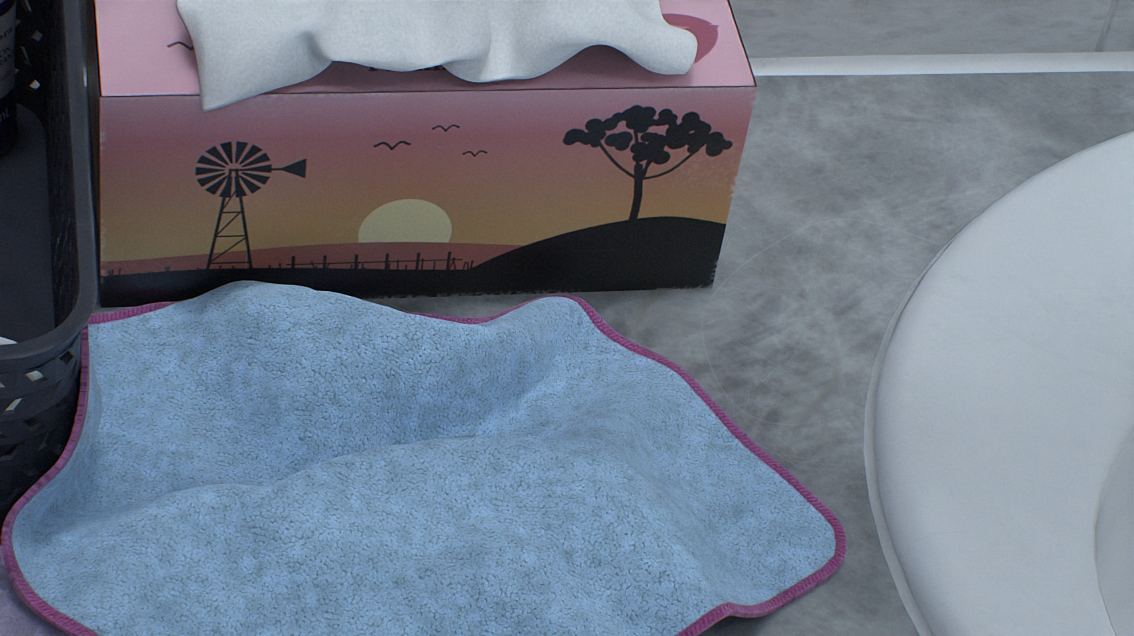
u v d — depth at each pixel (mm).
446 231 893
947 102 1026
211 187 860
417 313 905
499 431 870
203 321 878
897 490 860
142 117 834
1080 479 870
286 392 850
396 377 850
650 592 800
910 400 885
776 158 989
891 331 927
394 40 823
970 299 924
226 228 874
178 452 844
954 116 1020
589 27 836
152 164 849
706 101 870
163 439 849
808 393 904
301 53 822
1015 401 891
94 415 795
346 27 823
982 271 935
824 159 992
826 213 971
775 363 912
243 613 772
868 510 869
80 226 779
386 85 846
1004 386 895
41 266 897
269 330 861
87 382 782
